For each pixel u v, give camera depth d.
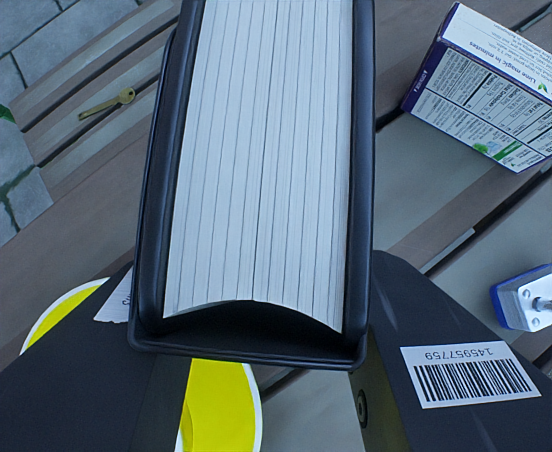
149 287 0.056
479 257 0.212
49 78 0.556
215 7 0.067
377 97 0.231
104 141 0.530
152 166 0.061
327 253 0.058
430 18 0.239
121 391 0.057
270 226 0.059
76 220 0.229
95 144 0.530
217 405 0.193
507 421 0.052
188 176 0.061
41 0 1.135
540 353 0.201
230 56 0.065
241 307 0.144
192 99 0.064
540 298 0.170
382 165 0.224
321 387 0.205
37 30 1.112
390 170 0.223
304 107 0.062
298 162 0.061
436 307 0.078
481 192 0.218
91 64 0.554
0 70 1.097
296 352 0.058
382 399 0.064
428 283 0.086
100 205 0.229
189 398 0.198
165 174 0.059
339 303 0.057
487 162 0.221
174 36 0.066
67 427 0.051
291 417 0.203
